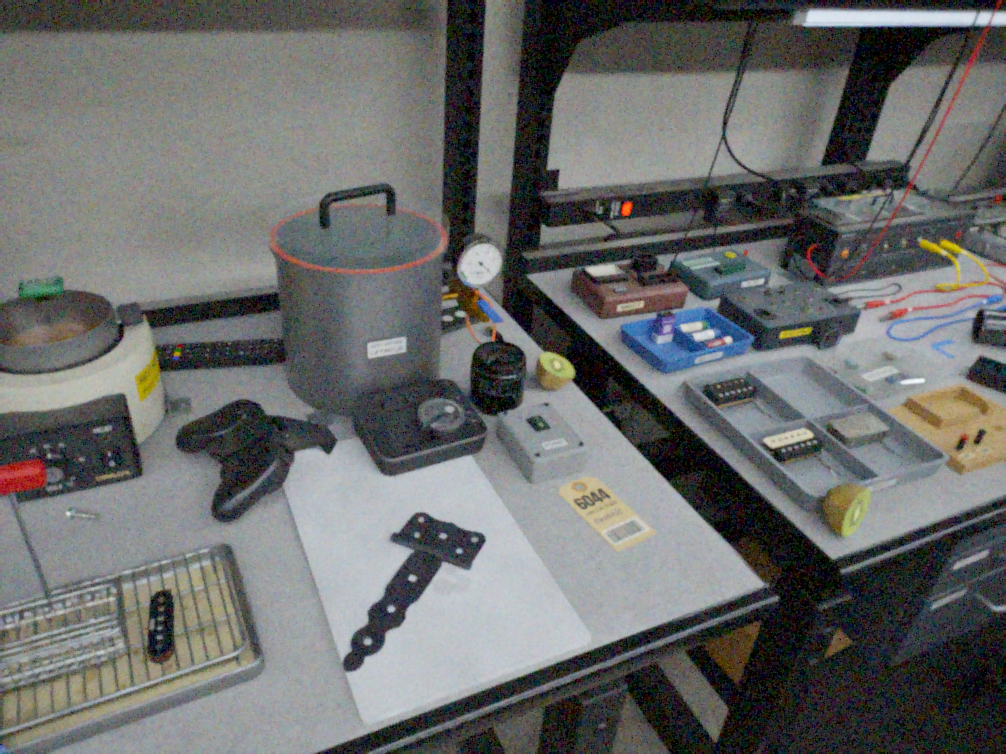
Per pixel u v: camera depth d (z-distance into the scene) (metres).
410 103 1.244
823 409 1.020
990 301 1.342
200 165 1.155
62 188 1.091
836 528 0.808
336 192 0.866
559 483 0.862
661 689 1.411
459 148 1.173
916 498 0.882
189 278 1.238
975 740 1.487
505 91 1.304
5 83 0.999
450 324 1.135
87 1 0.991
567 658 0.666
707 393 1.001
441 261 0.921
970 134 1.891
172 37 1.053
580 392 1.023
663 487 0.868
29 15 0.973
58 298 0.863
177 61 1.070
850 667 1.611
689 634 0.702
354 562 0.737
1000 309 1.323
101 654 0.633
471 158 1.191
